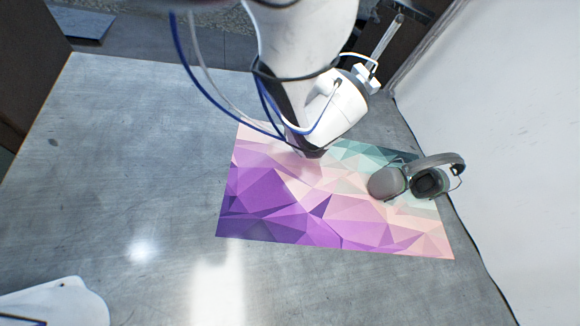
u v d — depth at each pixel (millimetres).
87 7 1928
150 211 457
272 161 607
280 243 497
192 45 2047
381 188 575
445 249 613
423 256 582
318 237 529
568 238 473
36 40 940
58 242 389
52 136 481
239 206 515
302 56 213
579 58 454
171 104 614
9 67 768
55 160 457
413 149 808
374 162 716
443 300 532
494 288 590
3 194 403
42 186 427
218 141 593
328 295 467
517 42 551
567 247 471
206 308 399
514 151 565
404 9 621
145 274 400
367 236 567
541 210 515
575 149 463
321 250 514
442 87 743
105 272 386
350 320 453
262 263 465
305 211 555
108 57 640
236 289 427
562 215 483
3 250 363
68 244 392
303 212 552
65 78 565
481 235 638
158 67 674
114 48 1763
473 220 655
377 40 1244
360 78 531
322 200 586
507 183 577
